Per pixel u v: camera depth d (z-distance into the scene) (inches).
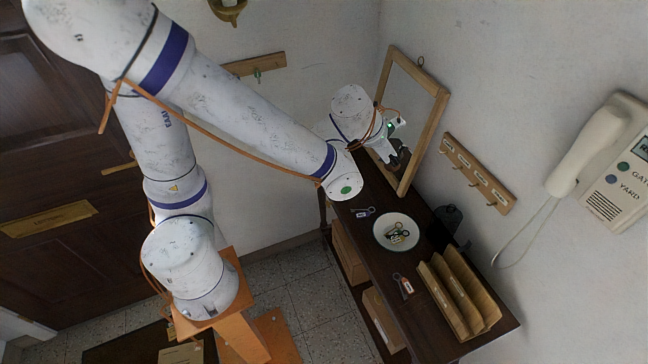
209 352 66.42
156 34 17.64
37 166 42.90
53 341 68.76
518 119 30.11
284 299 73.47
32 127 39.49
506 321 37.74
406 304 39.31
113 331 69.80
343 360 65.04
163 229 32.58
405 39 42.82
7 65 34.30
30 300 59.83
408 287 40.53
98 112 41.08
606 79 22.34
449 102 38.49
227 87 21.49
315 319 70.42
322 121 35.12
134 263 64.14
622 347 27.46
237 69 43.48
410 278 41.47
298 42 44.82
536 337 37.05
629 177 21.72
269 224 72.06
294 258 80.15
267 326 69.23
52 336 69.07
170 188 32.04
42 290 59.50
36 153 41.67
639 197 21.53
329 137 33.83
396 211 48.41
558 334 33.77
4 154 40.25
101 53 16.67
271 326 69.21
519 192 32.73
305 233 80.24
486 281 40.96
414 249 44.18
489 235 39.21
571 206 27.81
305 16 42.67
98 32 15.99
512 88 29.67
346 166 30.87
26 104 37.52
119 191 50.66
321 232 74.05
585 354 31.31
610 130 20.72
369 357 65.28
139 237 59.63
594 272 27.72
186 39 19.10
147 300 73.97
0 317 58.89
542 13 25.02
